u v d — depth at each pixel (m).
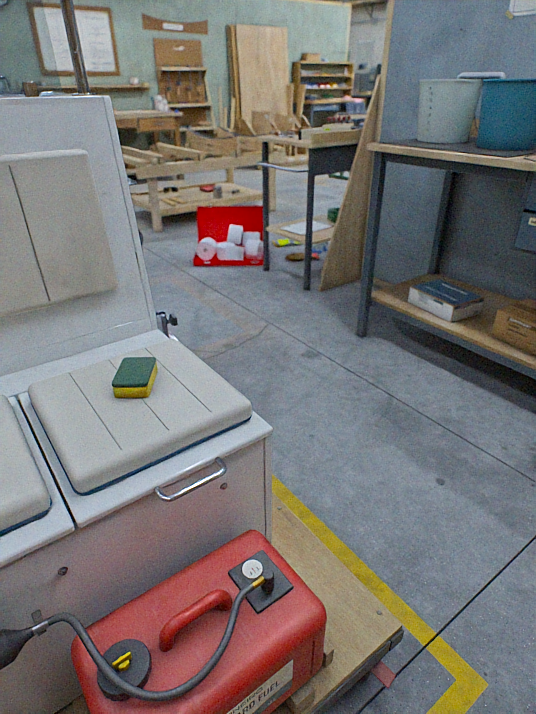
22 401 0.913
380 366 2.110
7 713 0.739
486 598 1.162
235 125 7.056
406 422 1.762
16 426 0.782
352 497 1.447
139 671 0.639
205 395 0.848
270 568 0.787
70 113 0.938
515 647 1.061
